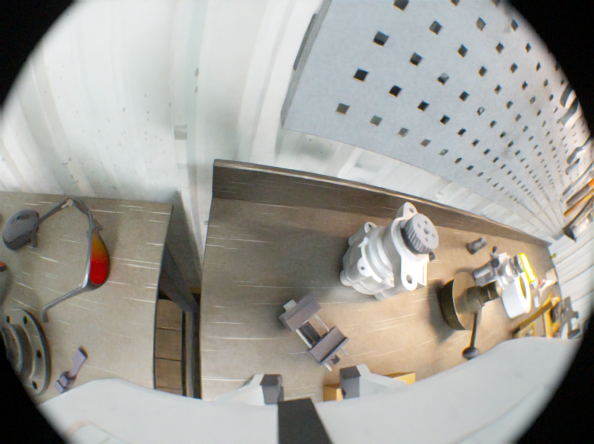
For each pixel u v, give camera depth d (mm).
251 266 246
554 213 410
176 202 373
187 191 323
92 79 143
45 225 197
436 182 366
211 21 134
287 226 288
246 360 192
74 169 238
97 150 232
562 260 913
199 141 264
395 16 97
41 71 86
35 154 187
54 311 156
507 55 90
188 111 210
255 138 273
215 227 256
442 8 79
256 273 244
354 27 110
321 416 51
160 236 267
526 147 189
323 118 187
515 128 166
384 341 243
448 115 173
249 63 182
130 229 255
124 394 52
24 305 129
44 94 113
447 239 392
